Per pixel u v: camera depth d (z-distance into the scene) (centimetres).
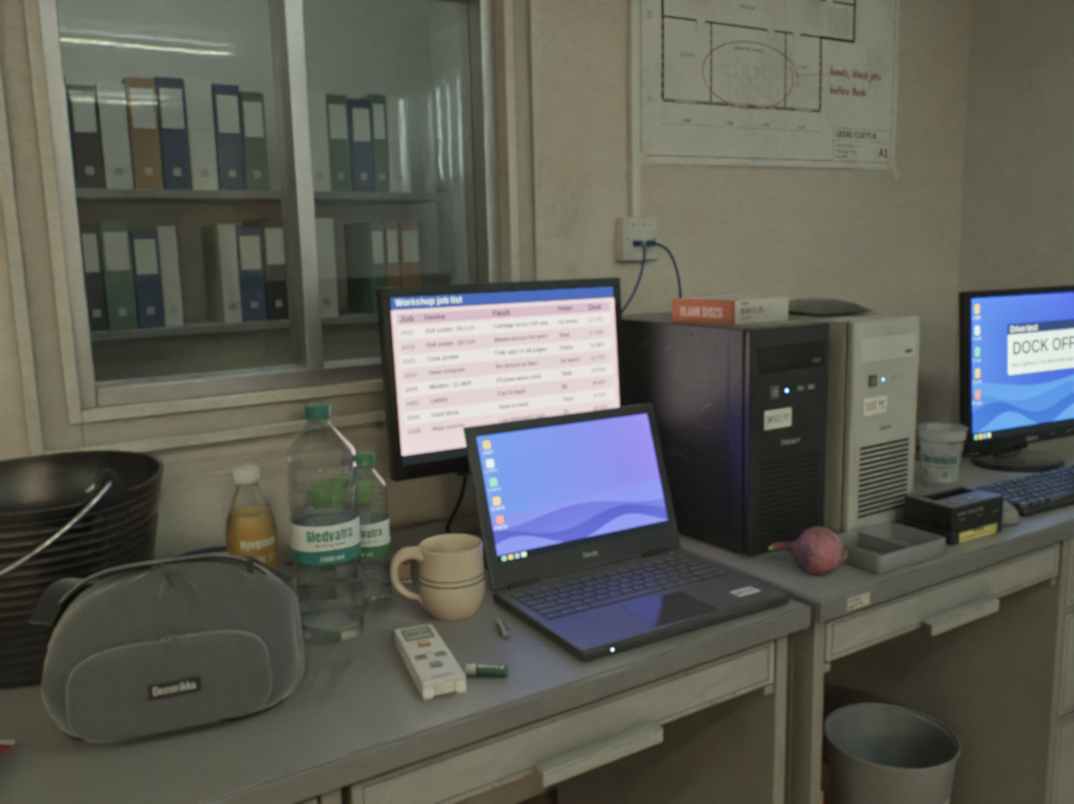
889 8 226.2
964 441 193.9
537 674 109.3
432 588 124.2
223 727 98.7
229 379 154.2
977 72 244.1
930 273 248.3
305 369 161.3
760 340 141.3
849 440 152.9
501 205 177.4
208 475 152.4
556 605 125.7
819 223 222.8
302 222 157.5
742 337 142.0
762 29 204.7
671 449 159.3
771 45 206.6
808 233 221.2
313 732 97.2
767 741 132.4
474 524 169.6
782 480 147.9
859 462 154.4
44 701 95.2
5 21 128.5
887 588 136.6
